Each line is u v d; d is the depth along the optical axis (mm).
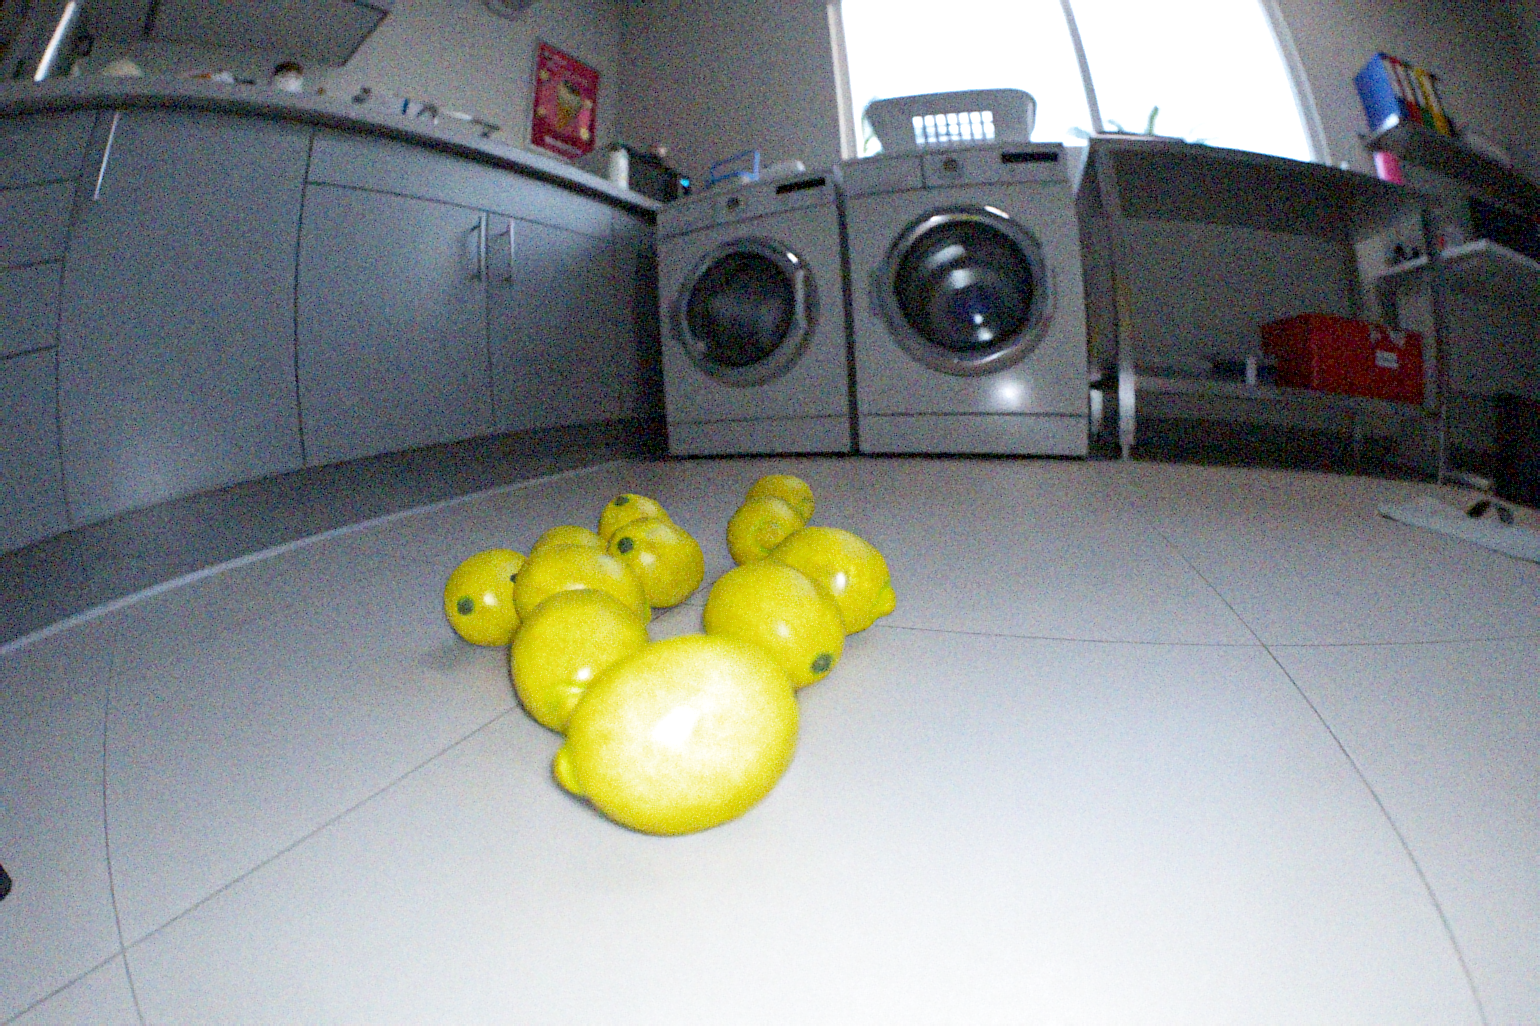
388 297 841
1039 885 145
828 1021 106
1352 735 161
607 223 1433
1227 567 418
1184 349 1489
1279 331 1124
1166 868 136
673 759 158
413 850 157
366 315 801
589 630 233
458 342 1030
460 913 133
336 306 733
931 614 389
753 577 287
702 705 167
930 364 1274
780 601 272
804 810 199
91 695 173
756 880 162
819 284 1375
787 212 1353
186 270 422
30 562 212
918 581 461
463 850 164
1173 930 110
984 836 173
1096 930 120
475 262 1032
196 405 498
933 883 155
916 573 482
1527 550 259
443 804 189
